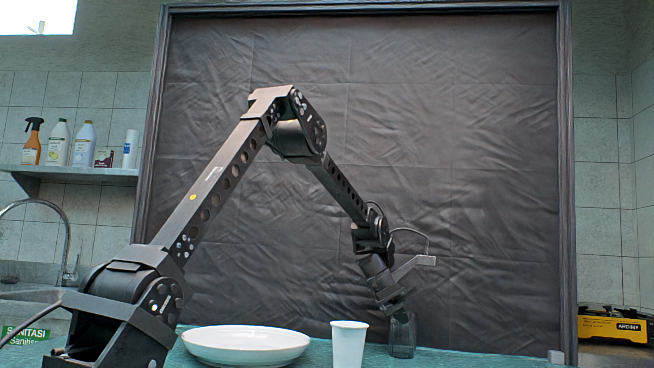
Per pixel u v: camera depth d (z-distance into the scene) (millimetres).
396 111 1274
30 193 2273
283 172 1286
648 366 1274
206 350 835
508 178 1199
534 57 1244
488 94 1242
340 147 1274
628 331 1452
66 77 2418
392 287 1041
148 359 435
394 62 1299
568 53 1191
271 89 708
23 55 2476
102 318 447
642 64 1914
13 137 2402
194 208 533
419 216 1222
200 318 1266
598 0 2105
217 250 1288
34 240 2291
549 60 1239
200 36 1401
